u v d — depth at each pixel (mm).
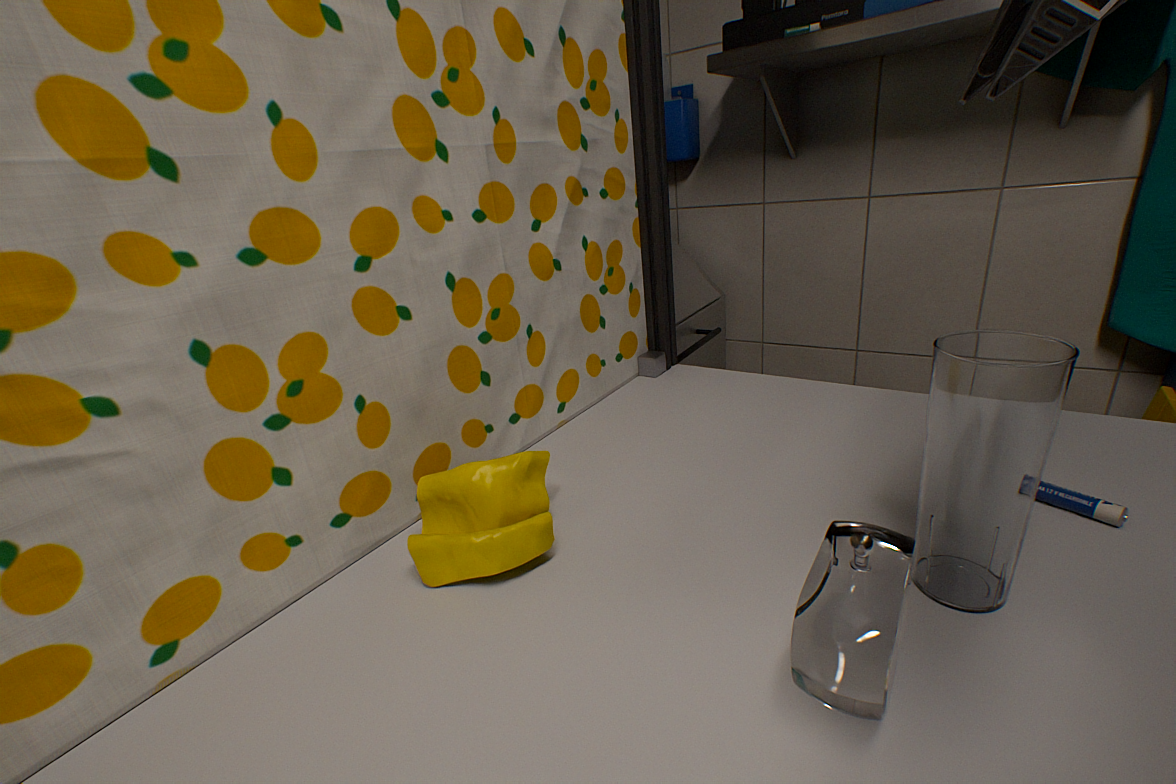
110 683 320
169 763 295
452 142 452
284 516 385
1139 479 428
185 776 287
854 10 811
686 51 1123
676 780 257
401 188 420
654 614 351
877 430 539
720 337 1230
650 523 440
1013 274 964
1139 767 245
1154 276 841
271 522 378
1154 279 843
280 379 369
